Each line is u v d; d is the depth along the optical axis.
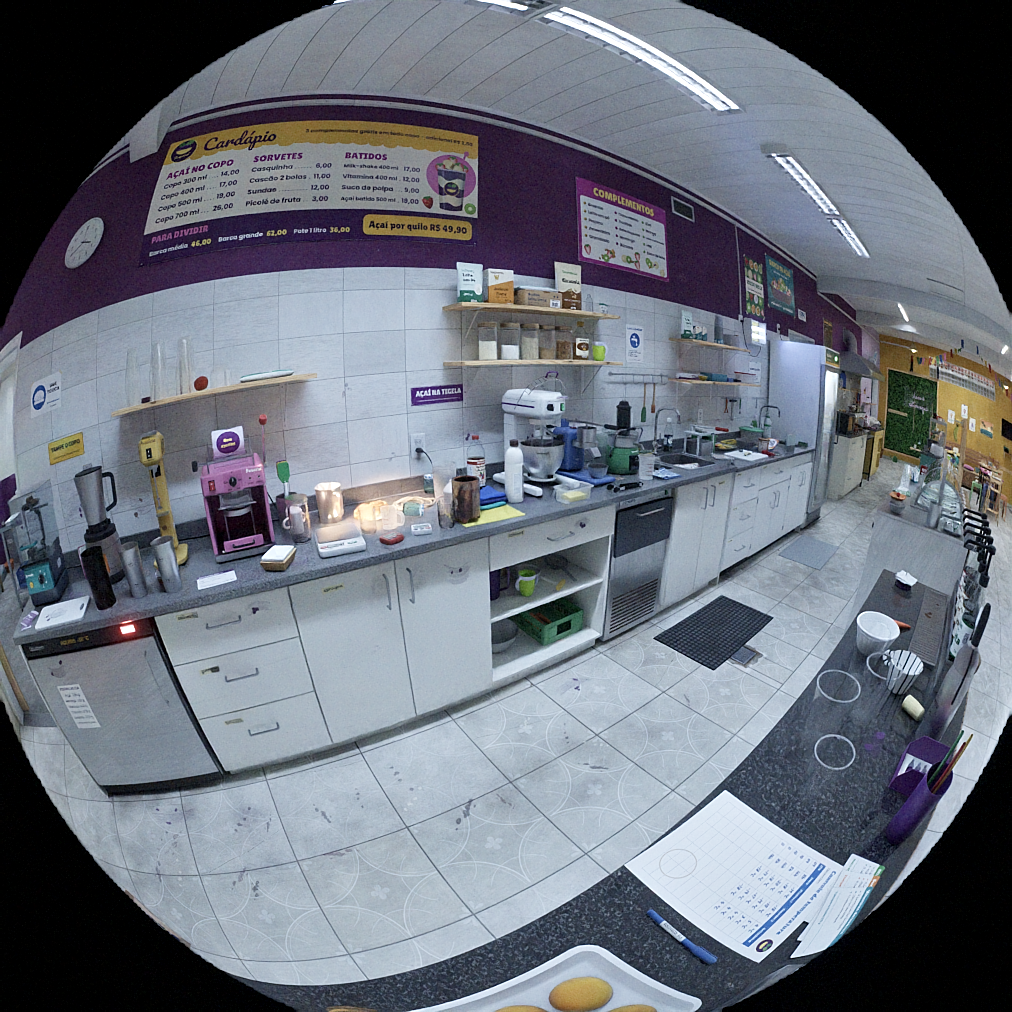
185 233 1.292
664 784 1.573
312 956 0.736
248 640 1.393
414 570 1.713
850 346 5.608
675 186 2.776
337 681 1.636
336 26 0.684
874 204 1.806
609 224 2.531
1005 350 2.515
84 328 1.123
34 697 1.286
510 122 1.943
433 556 1.745
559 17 0.792
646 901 0.399
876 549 2.012
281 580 1.390
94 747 0.999
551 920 0.387
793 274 4.183
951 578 1.548
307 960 0.708
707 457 3.164
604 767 1.702
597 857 1.265
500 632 2.492
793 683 2.047
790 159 1.740
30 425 1.029
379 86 1.419
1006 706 0.872
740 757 1.638
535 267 2.344
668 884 0.420
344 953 0.794
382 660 1.731
